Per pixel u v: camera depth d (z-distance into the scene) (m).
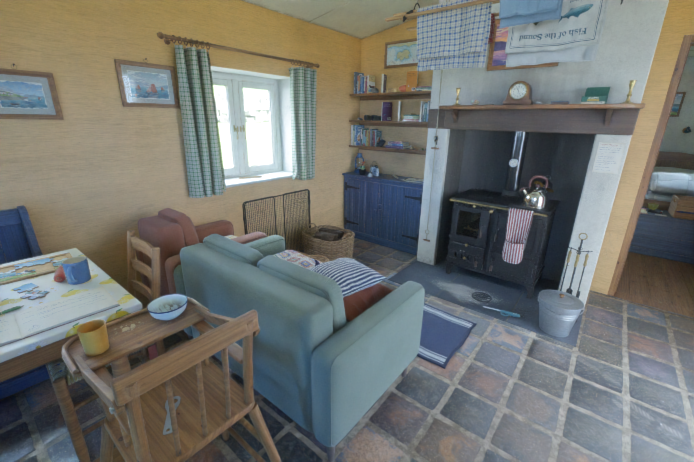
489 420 1.645
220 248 1.762
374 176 3.816
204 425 0.916
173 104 2.354
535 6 1.652
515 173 2.925
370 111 3.939
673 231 3.590
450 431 1.583
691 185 3.888
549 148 2.882
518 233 2.613
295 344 1.287
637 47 2.086
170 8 2.226
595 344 2.227
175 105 2.364
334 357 1.214
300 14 2.960
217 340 0.853
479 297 2.785
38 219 1.923
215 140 2.517
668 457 1.479
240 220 3.012
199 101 2.366
